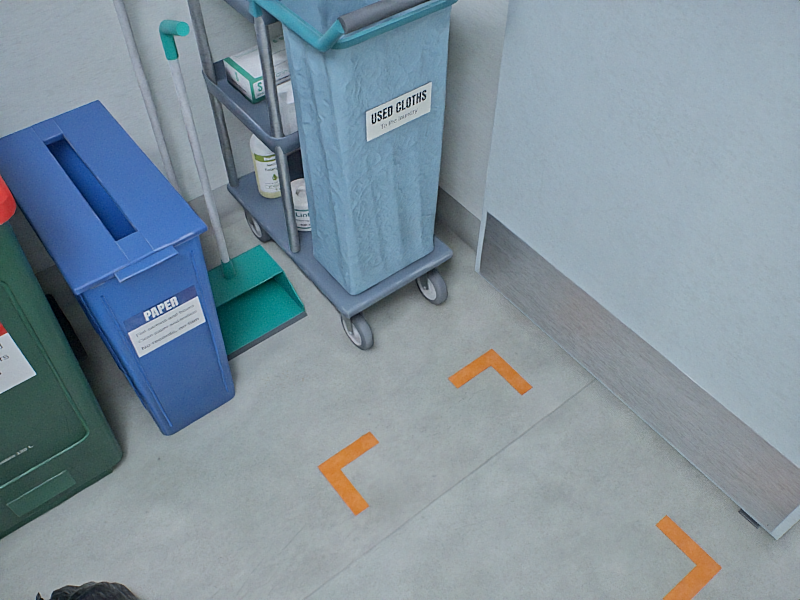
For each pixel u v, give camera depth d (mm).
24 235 1911
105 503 1732
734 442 1628
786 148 1184
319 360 1996
